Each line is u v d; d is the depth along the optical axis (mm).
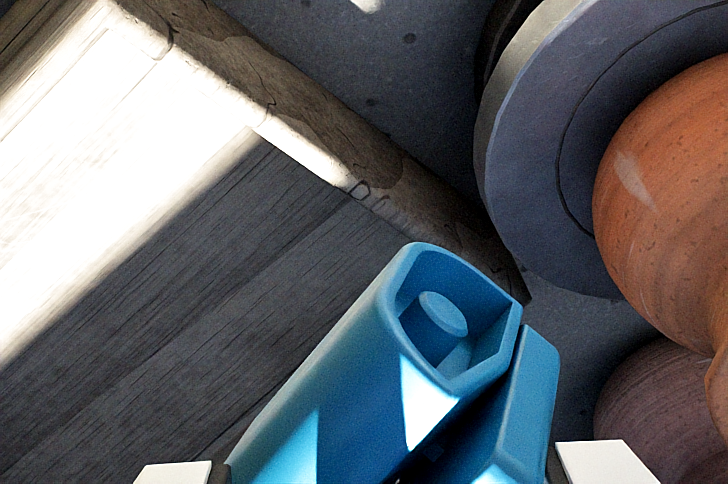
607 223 343
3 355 450
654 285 332
